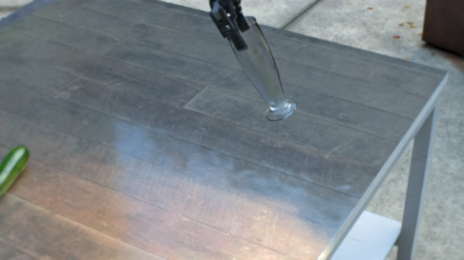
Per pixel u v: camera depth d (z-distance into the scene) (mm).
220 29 1346
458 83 3706
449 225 2825
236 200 1671
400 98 2022
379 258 2337
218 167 1772
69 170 1766
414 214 2373
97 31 2370
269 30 2363
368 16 4343
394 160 1894
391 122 1925
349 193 1687
